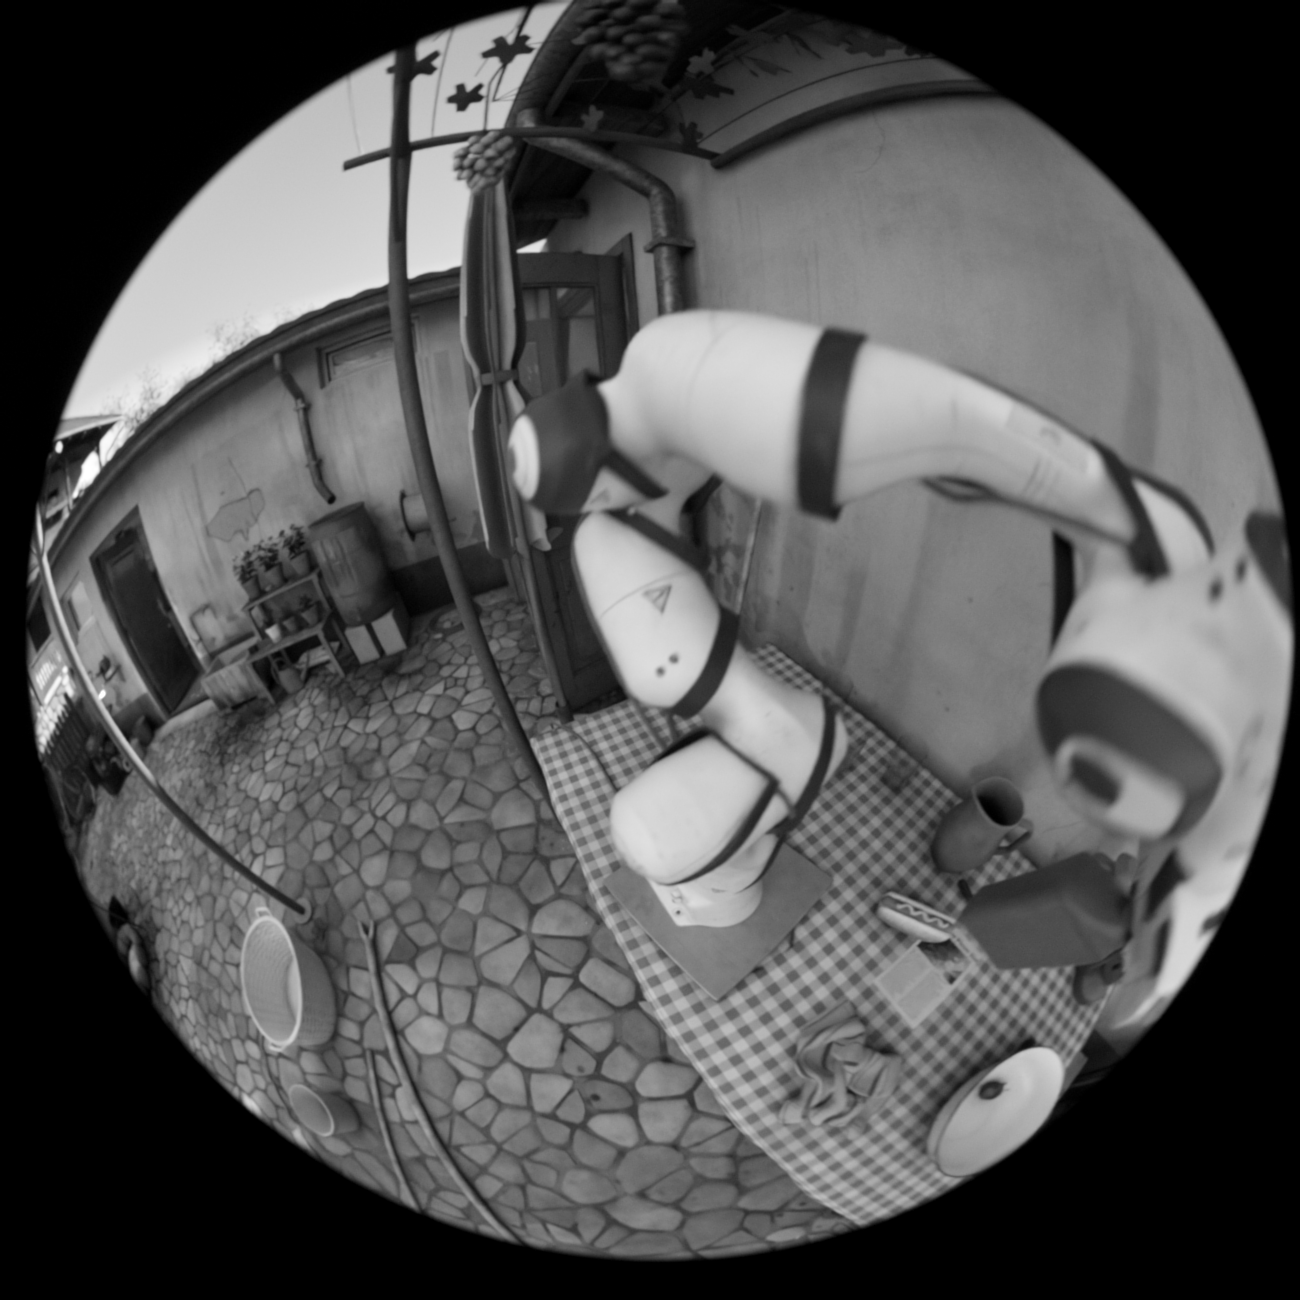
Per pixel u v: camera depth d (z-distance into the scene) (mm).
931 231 283
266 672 2069
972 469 164
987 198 151
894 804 622
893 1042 255
